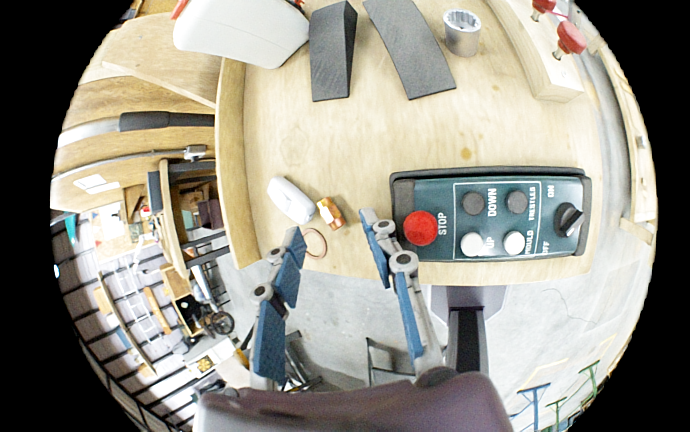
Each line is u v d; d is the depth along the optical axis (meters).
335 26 0.133
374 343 1.315
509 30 0.073
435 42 0.110
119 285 1.176
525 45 0.064
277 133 0.227
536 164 0.108
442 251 0.133
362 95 0.168
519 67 0.090
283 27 0.130
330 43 0.146
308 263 0.246
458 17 0.081
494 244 0.113
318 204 0.197
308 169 0.215
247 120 0.254
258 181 0.262
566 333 0.532
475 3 0.079
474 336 0.522
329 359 1.658
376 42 0.146
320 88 0.178
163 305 2.088
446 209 0.126
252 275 1.919
